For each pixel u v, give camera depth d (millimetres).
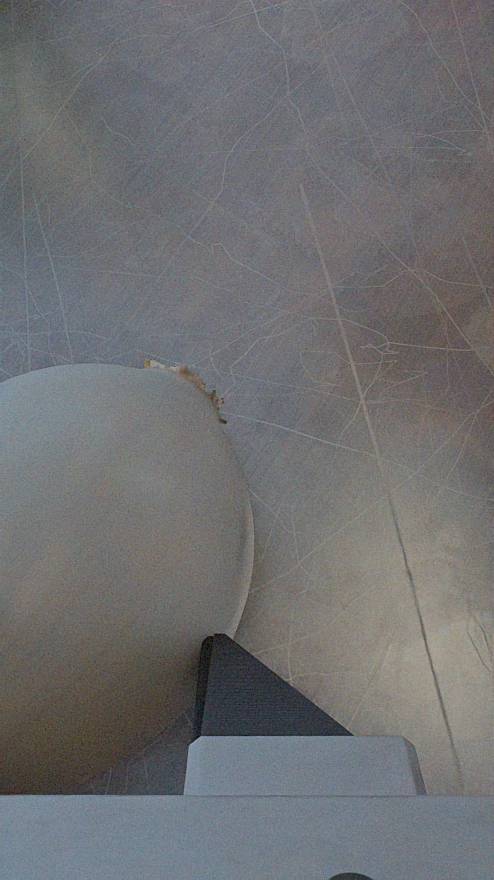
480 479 181
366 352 194
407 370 192
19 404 127
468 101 217
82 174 221
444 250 202
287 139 218
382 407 189
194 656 124
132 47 235
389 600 174
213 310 202
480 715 164
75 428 123
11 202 220
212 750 89
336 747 89
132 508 118
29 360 203
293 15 234
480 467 182
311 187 212
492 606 171
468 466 182
